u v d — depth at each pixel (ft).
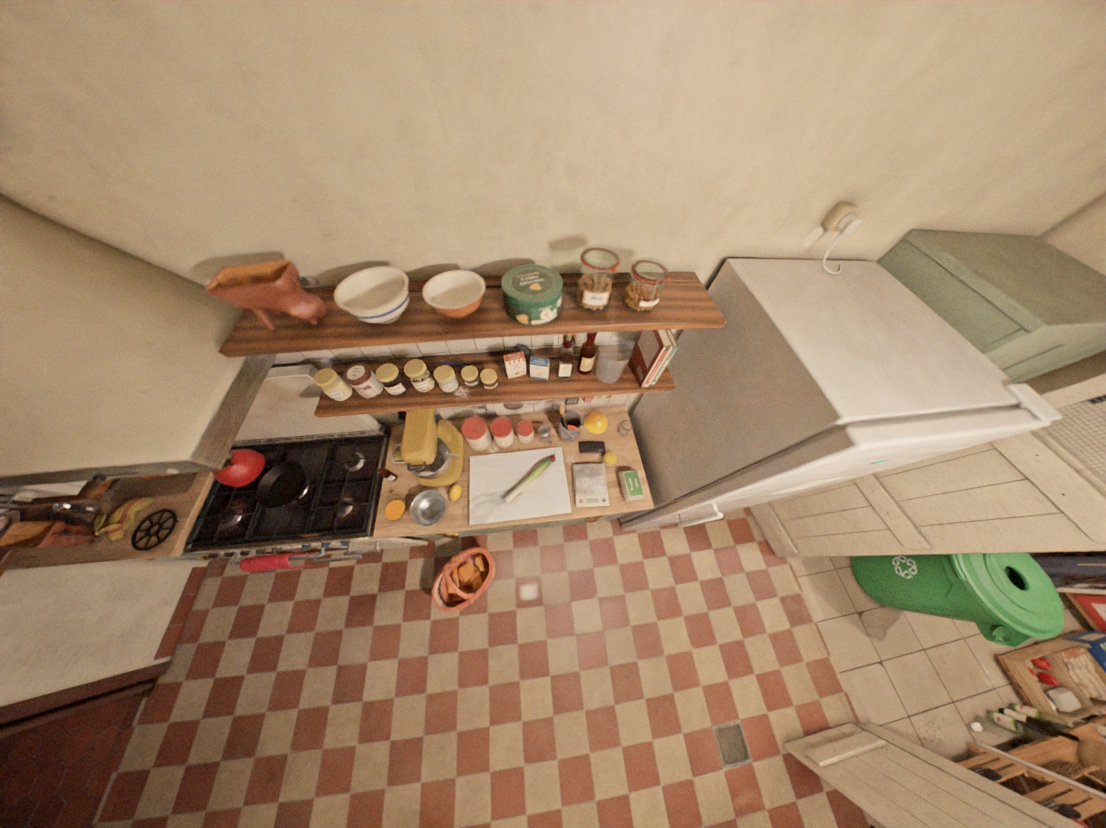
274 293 1.865
